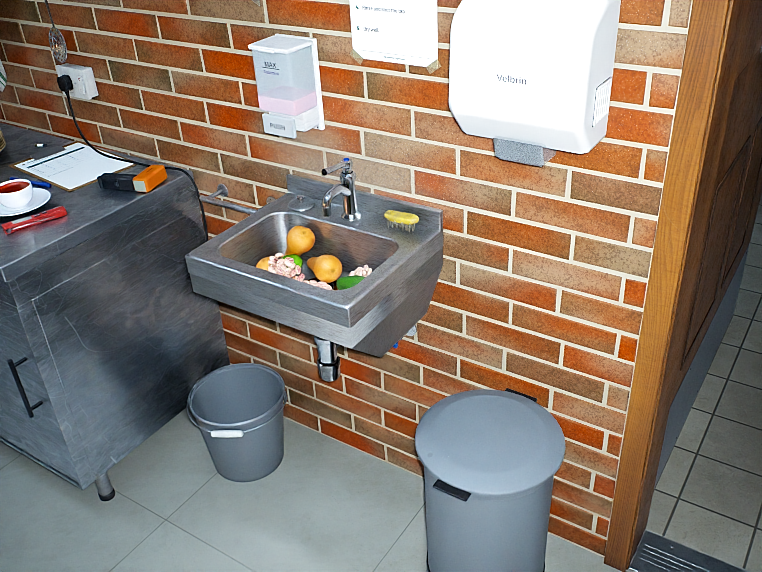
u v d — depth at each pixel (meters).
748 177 2.127
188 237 2.167
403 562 1.988
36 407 1.937
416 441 1.693
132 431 2.176
